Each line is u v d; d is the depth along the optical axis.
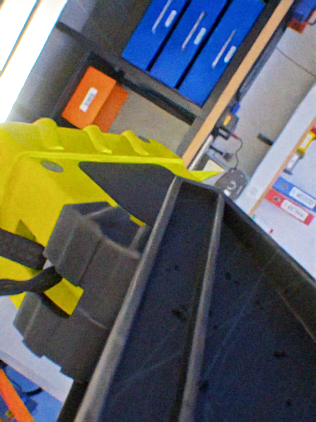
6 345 2.245
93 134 0.111
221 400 0.050
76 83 1.876
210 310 0.061
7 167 0.085
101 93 1.888
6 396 1.728
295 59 2.335
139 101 2.491
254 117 2.400
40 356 0.085
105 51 1.761
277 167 2.148
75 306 0.078
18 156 0.083
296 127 2.115
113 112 2.185
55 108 1.861
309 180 2.388
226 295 0.065
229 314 0.062
